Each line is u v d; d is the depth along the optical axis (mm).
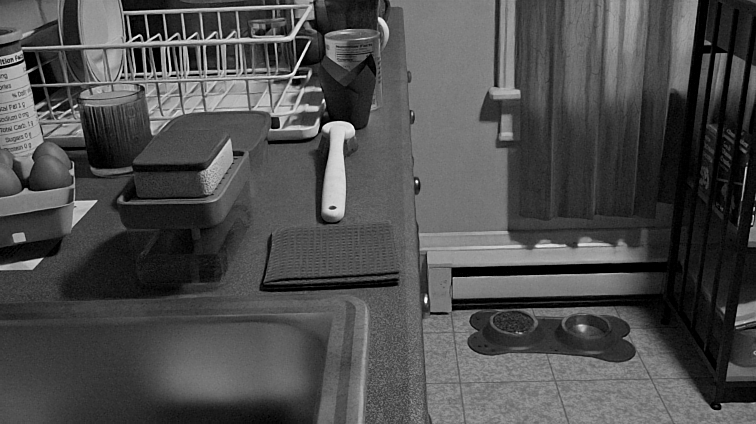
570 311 2382
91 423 666
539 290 2345
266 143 1048
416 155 2272
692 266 2131
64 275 714
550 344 2216
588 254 2323
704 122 1954
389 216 807
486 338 2253
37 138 974
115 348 640
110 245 769
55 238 790
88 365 647
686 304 2205
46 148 865
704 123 1955
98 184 929
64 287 692
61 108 1227
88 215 842
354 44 1123
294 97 1232
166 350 640
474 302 2424
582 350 2173
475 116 2223
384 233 746
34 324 636
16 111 939
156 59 1468
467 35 2133
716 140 1872
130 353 642
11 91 930
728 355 1865
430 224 2358
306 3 1743
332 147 913
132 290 682
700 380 2039
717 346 2008
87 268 725
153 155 668
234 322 630
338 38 1151
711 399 1965
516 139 2224
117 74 1246
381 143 1028
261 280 689
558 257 2318
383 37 1424
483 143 2254
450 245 2364
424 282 2414
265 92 1168
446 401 2001
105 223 820
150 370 647
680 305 2159
